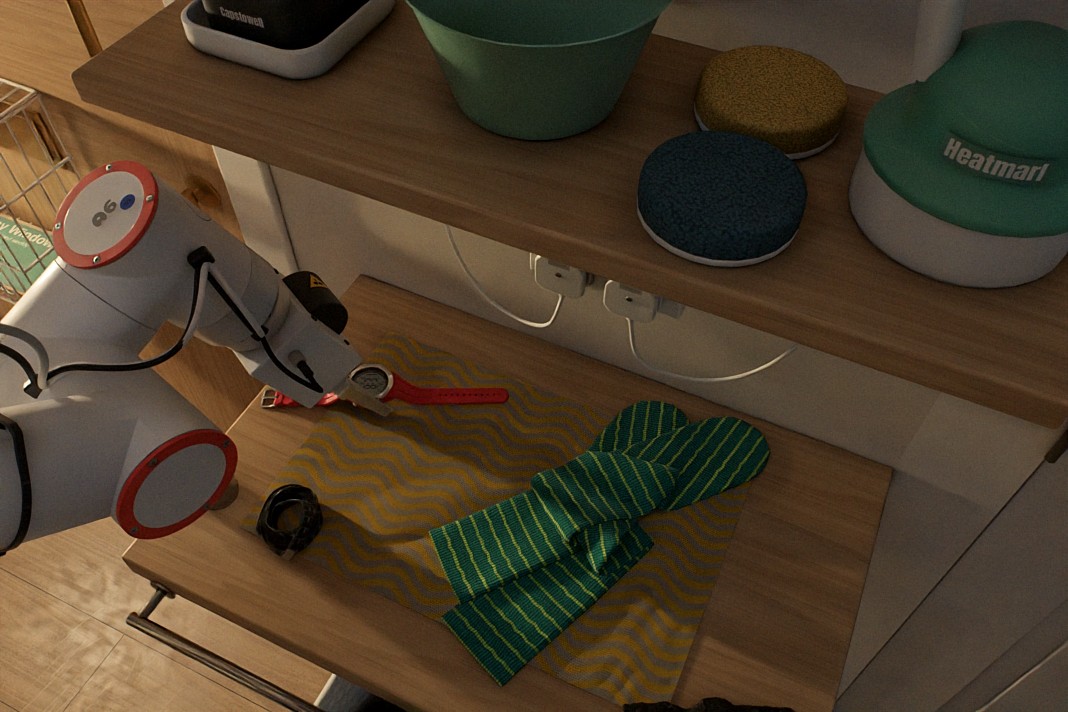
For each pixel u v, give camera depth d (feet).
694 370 2.867
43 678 5.257
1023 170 1.321
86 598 5.579
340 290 3.441
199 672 5.296
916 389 2.507
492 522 2.616
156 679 5.265
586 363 3.026
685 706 2.301
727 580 2.528
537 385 2.962
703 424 2.857
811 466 2.777
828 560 2.573
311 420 2.856
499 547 2.564
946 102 1.342
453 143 1.698
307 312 2.331
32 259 3.985
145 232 1.817
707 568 2.547
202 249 1.927
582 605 2.457
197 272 1.913
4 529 1.490
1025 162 1.311
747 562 2.564
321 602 2.465
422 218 2.907
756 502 2.691
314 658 2.399
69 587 5.624
